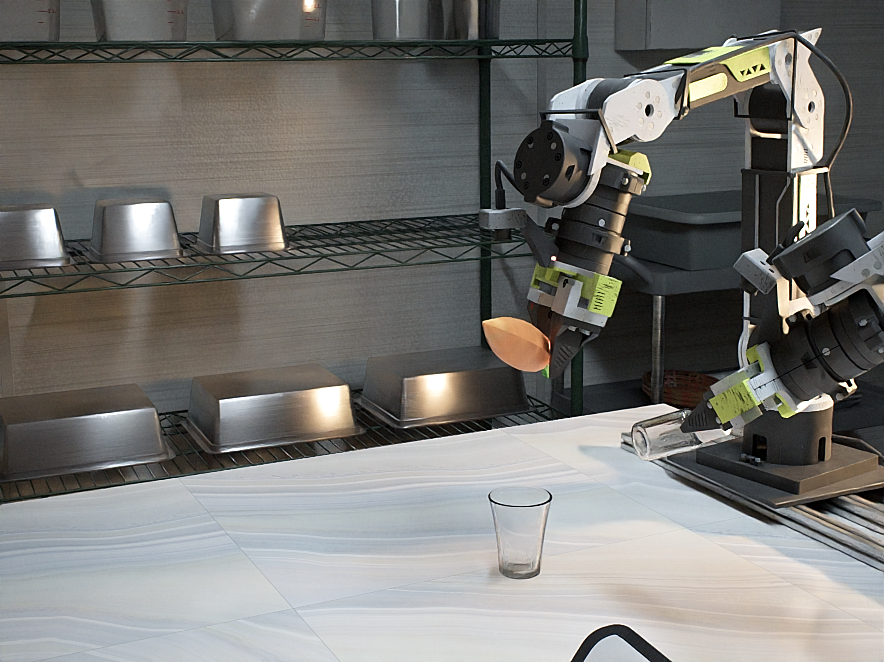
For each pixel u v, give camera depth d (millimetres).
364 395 2740
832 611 1108
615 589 1159
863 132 3335
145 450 2357
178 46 2288
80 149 2553
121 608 1133
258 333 2773
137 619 1110
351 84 2754
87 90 2538
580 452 1562
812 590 1152
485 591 1158
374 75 2771
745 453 1410
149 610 1128
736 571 1196
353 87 2757
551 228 1151
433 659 1028
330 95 2740
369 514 1358
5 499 2172
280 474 1494
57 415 2313
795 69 1259
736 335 3291
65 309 2599
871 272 959
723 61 1193
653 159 3094
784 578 1179
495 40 2379
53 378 2614
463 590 1161
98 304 2623
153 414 2360
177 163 2635
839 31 3245
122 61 2117
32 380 2598
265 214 2359
